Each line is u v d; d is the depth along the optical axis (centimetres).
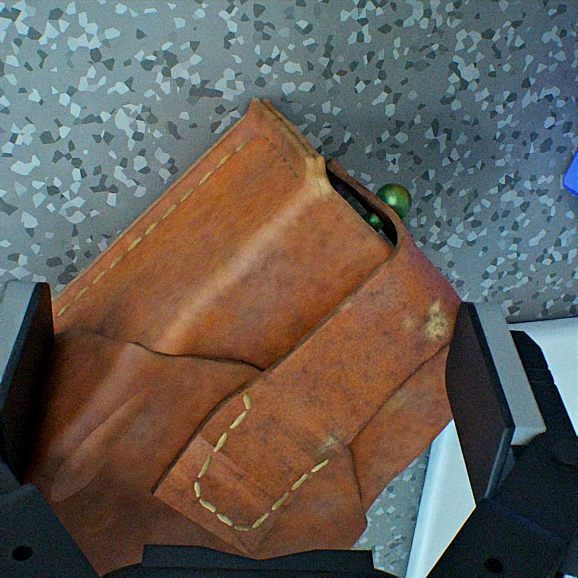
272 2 18.5
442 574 11.1
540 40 21.0
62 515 15.7
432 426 19.1
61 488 15.5
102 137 18.7
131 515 16.4
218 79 18.9
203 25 18.3
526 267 24.1
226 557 11.9
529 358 16.4
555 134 22.4
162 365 15.8
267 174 17.5
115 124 18.6
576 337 24.8
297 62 19.3
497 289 24.1
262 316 16.4
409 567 27.8
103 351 16.0
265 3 18.5
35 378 16.1
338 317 16.5
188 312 15.9
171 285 16.9
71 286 19.8
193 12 18.1
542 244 23.9
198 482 16.7
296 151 16.5
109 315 17.8
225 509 17.2
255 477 17.3
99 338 16.4
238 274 15.8
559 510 12.8
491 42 20.6
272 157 18.0
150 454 16.2
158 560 11.8
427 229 22.5
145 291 17.4
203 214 18.2
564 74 21.7
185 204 19.1
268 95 19.4
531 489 13.1
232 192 18.1
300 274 16.3
